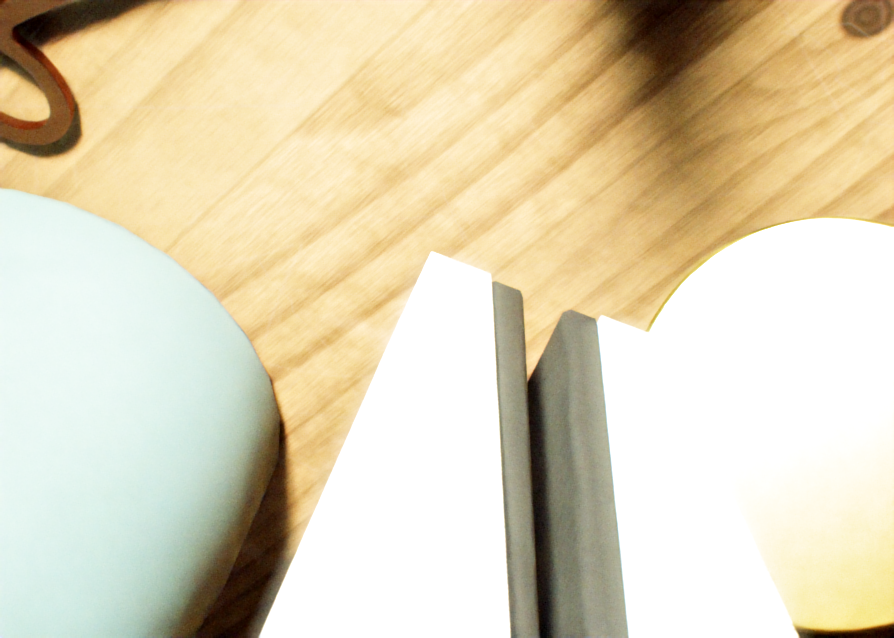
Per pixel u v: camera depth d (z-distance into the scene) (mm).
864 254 433
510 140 454
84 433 465
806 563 434
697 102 436
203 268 499
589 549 110
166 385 481
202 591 491
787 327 435
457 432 112
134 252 492
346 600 97
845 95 427
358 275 488
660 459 118
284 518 545
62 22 465
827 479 434
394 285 487
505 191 463
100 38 465
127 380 475
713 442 437
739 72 430
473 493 108
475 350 120
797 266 435
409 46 446
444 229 473
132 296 485
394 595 99
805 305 435
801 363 435
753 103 433
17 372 465
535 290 478
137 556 466
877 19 414
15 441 457
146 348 481
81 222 491
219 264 497
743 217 451
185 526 480
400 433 110
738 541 114
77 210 493
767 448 435
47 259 483
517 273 476
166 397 480
